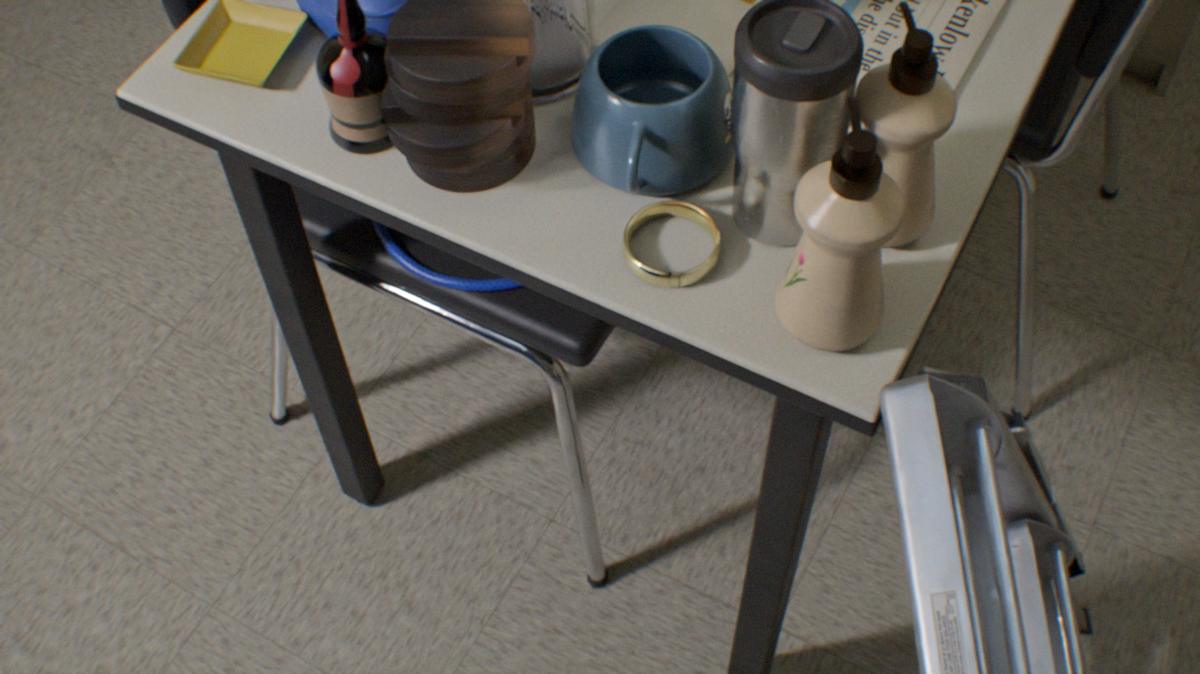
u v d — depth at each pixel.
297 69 1.064
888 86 0.846
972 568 0.945
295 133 1.022
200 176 1.992
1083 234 1.887
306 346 1.365
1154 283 1.833
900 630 1.549
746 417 1.726
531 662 1.540
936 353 1.775
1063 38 1.465
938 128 0.844
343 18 0.919
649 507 1.654
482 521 1.649
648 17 1.080
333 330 1.388
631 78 1.029
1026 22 1.078
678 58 1.002
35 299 1.866
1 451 1.719
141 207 1.960
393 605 1.585
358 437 1.544
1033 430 1.701
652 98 1.026
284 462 1.703
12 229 1.944
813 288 0.848
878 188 0.794
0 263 1.906
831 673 1.521
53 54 2.167
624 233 0.937
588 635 1.558
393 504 1.665
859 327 0.868
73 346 1.816
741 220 0.945
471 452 1.706
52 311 1.852
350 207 1.000
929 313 0.915
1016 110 1.019
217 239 1.920
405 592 1.595
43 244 1.925
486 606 1.583
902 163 0.877
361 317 1.833
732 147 0.978
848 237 0.792
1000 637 0.956
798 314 0.871
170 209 1.956
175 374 1.785
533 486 1.675
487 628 1.566
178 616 1.579
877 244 0.798
